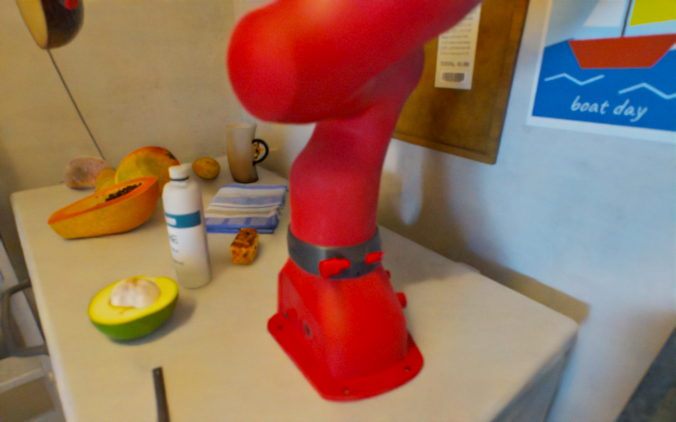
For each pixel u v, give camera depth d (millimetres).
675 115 485
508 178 674
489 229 728
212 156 1332
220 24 1200
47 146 1030
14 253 1066
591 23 526
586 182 583
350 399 433
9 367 932
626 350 601
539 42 582
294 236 482
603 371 636
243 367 477
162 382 447
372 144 442
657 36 479
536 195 645
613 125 537
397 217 903
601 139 554
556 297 664
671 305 542
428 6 308
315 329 463
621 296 587
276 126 1197
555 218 631
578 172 588
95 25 1006
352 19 317
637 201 541
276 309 579
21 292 891
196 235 580
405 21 317
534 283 688
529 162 640
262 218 816
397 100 439
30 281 656
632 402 386
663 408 368
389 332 453
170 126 1211
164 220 837
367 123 440
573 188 599
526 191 656
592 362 646
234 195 934
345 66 336
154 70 1129
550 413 731
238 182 1053
